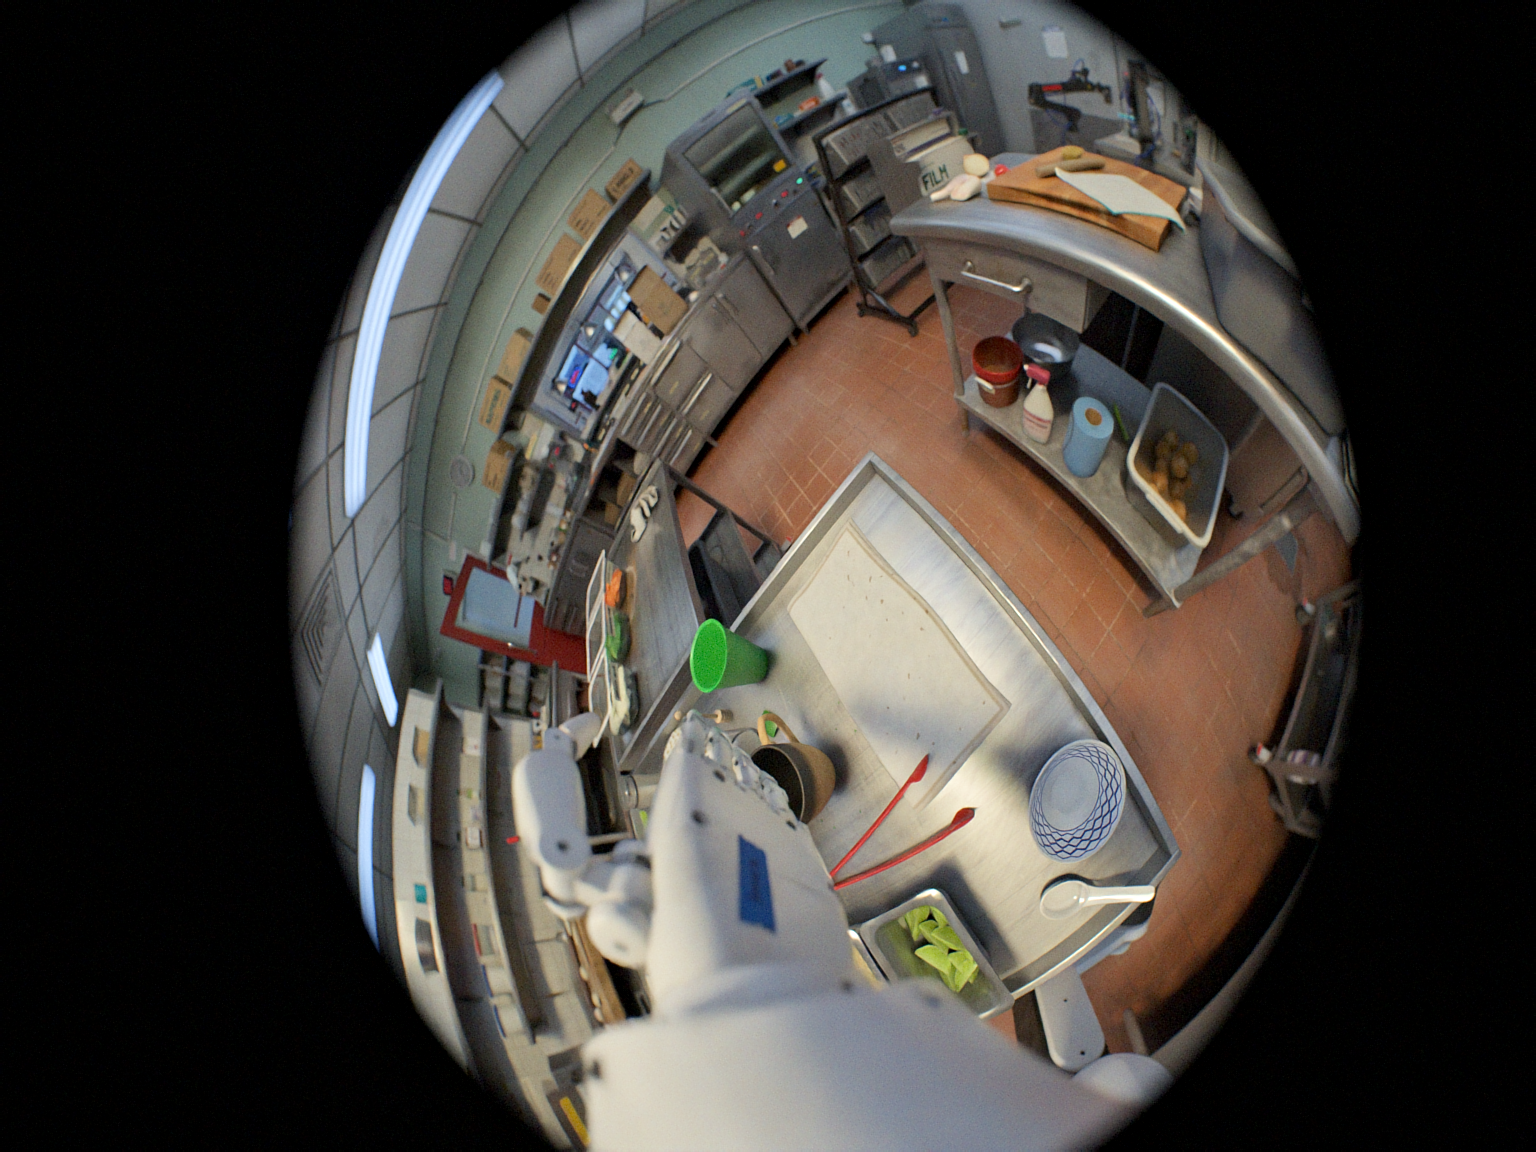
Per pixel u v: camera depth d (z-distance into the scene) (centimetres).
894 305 172.8
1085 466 66.2
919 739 29.5
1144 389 57.4
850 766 33.4
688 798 7.3
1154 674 58.9
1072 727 21.5
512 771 105.6
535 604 221.4
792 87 79.8
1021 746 24.1
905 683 32.0
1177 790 40.6
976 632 29.8
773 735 39.5
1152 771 50.3
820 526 42.3
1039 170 22.3
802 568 44.8
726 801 8.6
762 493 188.1
